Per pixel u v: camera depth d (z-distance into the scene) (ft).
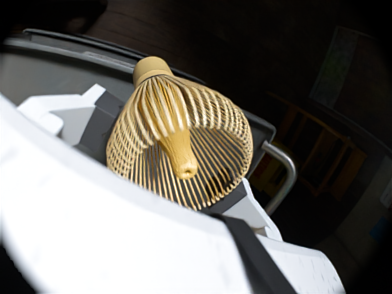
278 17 3.377
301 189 4.636
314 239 2.928
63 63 0.568
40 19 1.836
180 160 0.229
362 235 2.708
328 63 4.513
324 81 4.643
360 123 3.547
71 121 0.171
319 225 3.559
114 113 0.207
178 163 0.228
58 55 0.541
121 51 1.422
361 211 2.956
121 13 2.436
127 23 2.572
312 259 0.203
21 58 0.462
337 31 4.138
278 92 4.476
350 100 3.857
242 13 3.115
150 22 2.704
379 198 2.602
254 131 1.113
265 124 1.025
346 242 3.027
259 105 4.455
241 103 4.231
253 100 4.312
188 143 0.258
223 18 3.071
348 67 3.887
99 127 0.206
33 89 0.554
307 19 3.613
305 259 0.189
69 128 0.176
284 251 0.172
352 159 3.185
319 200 4.081
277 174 3.276
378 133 3.031
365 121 3.412
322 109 4.455
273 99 4.529
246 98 4.210
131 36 2.721
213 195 0.300
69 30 2.219
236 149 1.130
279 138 3.942
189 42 3.133
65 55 0.511
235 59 3.618
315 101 4.679
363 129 3.393
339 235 3.272
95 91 0.208
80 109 0.170
